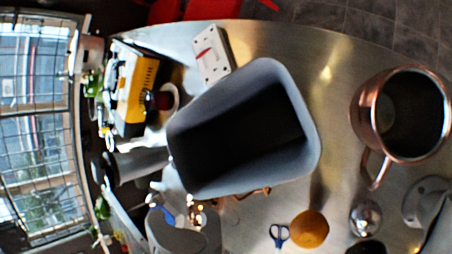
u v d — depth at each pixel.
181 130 0.264
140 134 0.503
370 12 0.647
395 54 0.169
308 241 0.205
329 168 0.254
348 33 0.761
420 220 0.128
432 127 0.088
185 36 0.399
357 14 0.699
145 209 2.089
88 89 0.661
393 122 0.181
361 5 0.667
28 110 0.662
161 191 0.506
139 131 0.493
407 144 0.119
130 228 0.909
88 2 0.718
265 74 0.175
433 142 0.081
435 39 0.422
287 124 0.284
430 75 0.073
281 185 0.306
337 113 0.239
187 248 0.123
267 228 0.332
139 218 2.029
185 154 0.262
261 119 0.310
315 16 0.850
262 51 0.295
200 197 0.230
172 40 0.428
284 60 0.276
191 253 0.117
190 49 0.393
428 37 0.452
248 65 0.168
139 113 0.459
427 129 0.096
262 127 0.311
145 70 0.398
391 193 0.192
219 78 0.328
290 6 0.922
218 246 0.129
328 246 0.258
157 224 0.155
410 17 0.495
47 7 0.480
